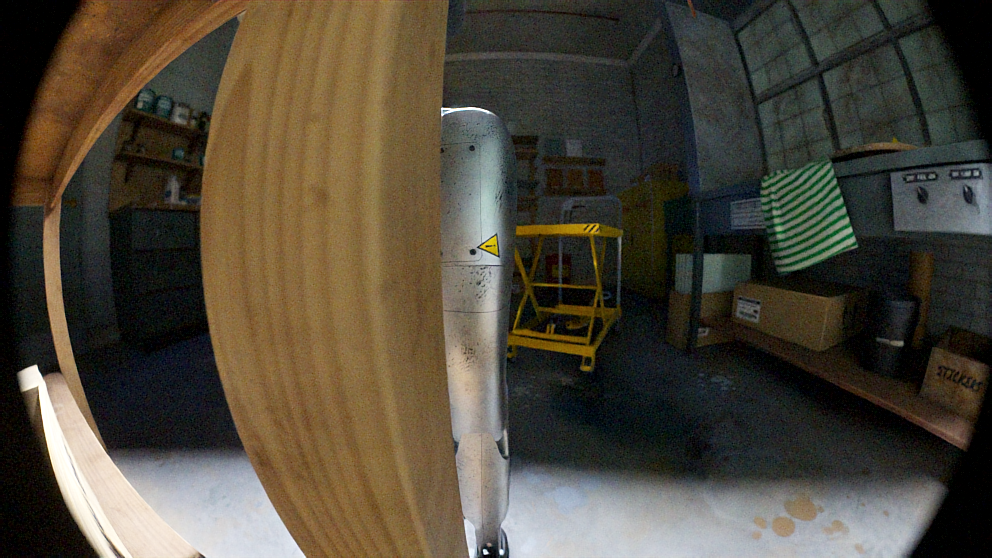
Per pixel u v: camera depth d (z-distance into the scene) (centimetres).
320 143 6.0
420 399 8.7
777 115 103.0
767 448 51.5
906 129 28.3
